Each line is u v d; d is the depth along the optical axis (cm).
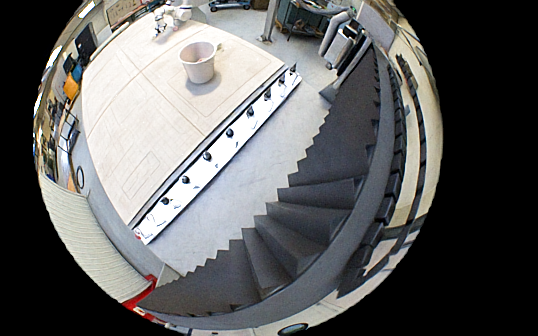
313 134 112.7
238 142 93.4
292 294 11.2
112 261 62.4
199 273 39.8
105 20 355.3
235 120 113.1
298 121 115.6
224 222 89.3
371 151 22.5
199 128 102.8
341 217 18.9
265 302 10.6
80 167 146.2
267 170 102.3
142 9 220.6
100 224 121.1
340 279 10.4
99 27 363.0
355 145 29.2
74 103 196.2
